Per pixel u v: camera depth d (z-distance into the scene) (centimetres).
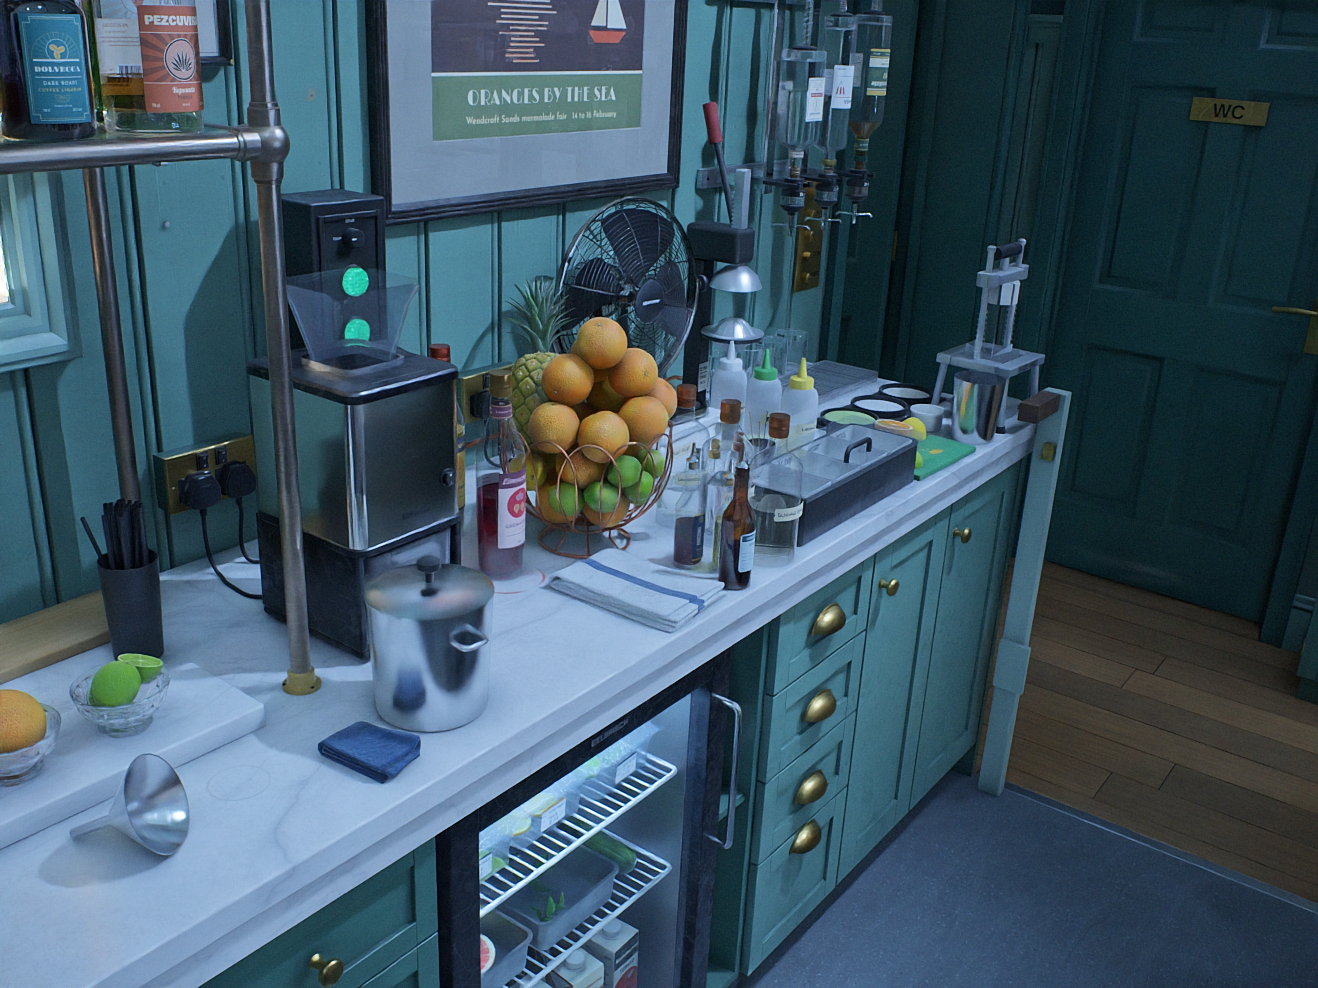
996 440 255.1
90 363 163.0
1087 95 380.4
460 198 207.0
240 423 184.7
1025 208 394.8
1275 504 382.0
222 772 134.1
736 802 209.0
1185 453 395.9
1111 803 299.2
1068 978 242.7
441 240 208.1
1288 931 258.0
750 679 203.4
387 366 154.9
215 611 169.1
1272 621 379.5
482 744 141.6
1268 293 368.0
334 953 133.9
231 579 178.6
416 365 156.7
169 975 112.6
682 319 234.0
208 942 113.9
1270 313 369.3
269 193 129.3
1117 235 390.3
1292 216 358.6
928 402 275.4
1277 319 367.8
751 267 288.6
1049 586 415.6
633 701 165.9
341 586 155.3
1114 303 395.9
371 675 155.0
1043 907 262.3
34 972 105.2
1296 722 338.7
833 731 228.8
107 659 155.6
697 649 176.3
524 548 193.5
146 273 166.3
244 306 180.4
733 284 243.4
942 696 276.4
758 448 225.3
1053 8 373.2
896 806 267.9
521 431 186.5
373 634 140.9
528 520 204.2
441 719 142.8
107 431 167.5
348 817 127.7
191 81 122.7
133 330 167.5
